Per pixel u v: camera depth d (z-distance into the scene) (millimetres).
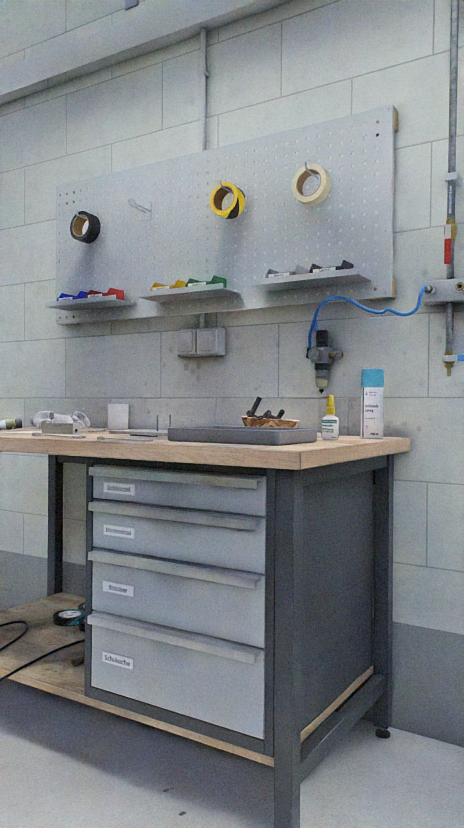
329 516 1672
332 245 2042
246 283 2206
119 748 1869
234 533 1477
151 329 2493
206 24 2308
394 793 1666
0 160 2940
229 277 2241
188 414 2403
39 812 1579
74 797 1638
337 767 1781
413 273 1965
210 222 2282
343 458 1528
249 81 2262
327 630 1668
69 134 2715
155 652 1598
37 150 2815
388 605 1928
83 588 2682
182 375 2417
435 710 1936
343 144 2022
